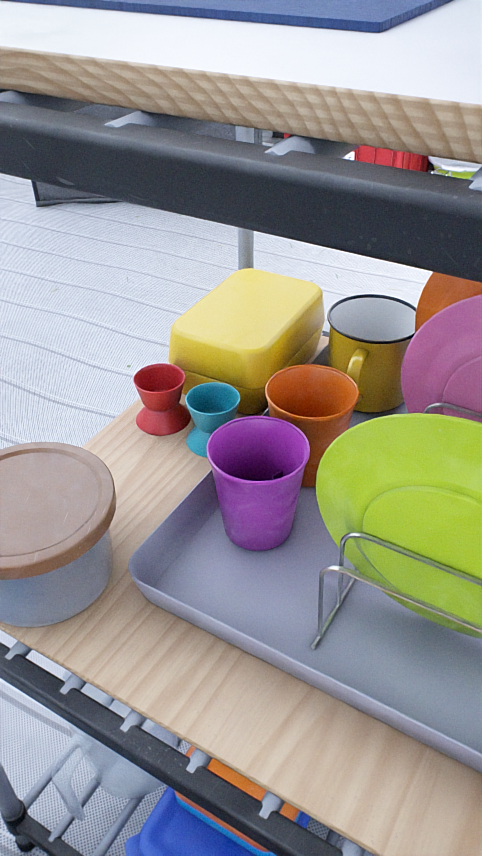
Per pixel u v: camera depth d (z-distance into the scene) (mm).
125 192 183
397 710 422
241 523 500
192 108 182
